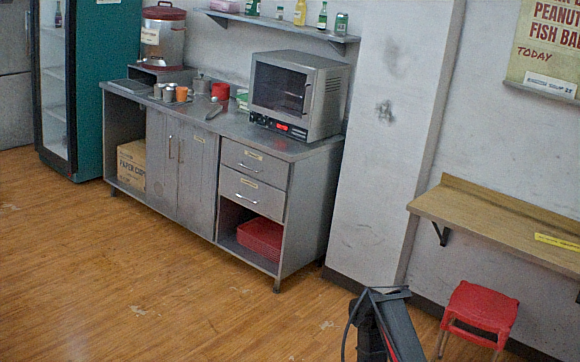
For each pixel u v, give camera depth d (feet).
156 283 9.508
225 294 9.481
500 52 7.714
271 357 8.101
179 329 8.432
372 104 8.780
